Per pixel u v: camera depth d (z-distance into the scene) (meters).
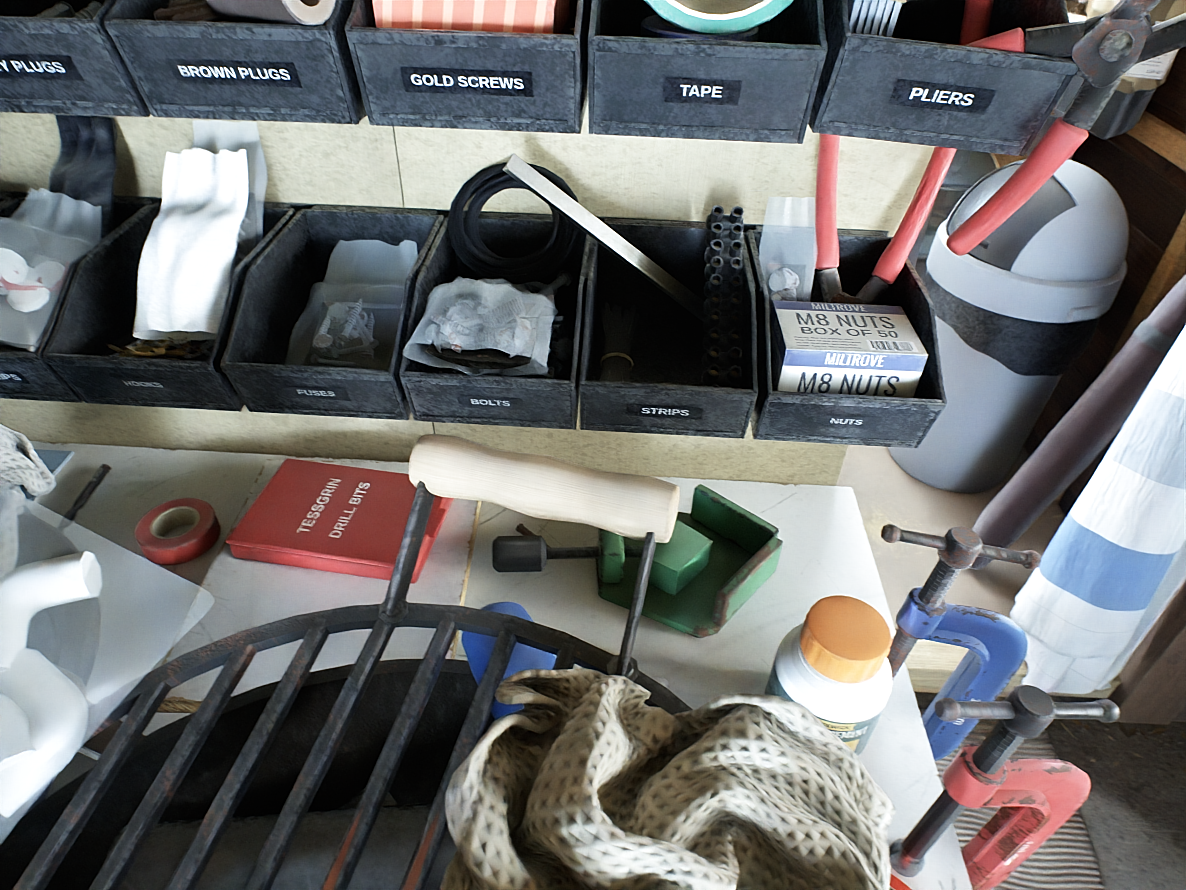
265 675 0.499
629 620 0.275
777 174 0.512
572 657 0.283
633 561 0.594
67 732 0.255
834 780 0.230
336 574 0.567
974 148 0.351
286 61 0.336
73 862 0.294
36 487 0.377
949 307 1.708
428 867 0.241
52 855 0.247
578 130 0.356
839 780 0.234
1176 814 1.427
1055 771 0.369
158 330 0.473
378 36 0.322
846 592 0.586
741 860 0.230
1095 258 1.532
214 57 0.336
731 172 0.513
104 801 0.302
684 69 0.328
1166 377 1.161
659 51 0.320
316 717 0.339
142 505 0.638
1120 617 1.318
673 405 0.442
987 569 1.764
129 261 0.508
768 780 0.231
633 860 0.201
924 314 0.457
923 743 0.490
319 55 0.332
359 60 0.333
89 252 0.475
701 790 0.225
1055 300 1.565
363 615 0.297
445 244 0.516
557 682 0.266
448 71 0.335
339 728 0.270
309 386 0.448
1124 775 1.485
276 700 0.276
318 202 0.542
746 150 0.503
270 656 0.510
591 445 0.668
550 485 0.287
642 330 0.555
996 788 0.362
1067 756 1.514
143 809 0.254
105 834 0.301
